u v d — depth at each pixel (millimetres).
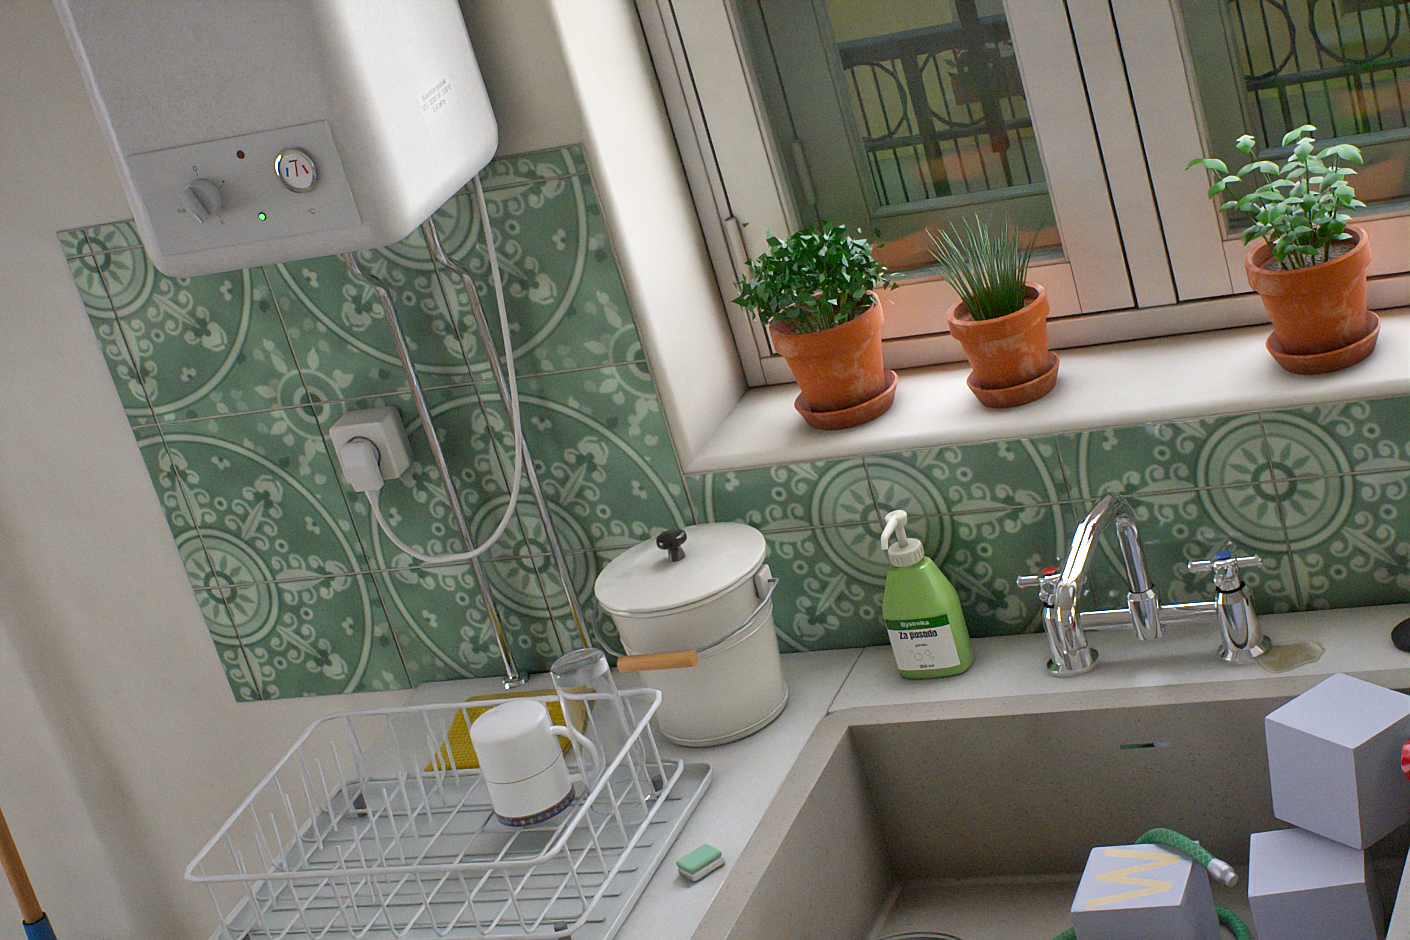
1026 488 2788
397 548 3091
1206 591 2771
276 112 2575
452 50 2705
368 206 2590
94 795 3424
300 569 3151
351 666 3189
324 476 3081
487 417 2973
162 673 3297
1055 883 2764
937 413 2848
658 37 2902
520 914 2523
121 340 3093
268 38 2542
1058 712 2692
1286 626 2723
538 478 2961
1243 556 2740
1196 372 2759
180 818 3392
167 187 2650
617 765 2617
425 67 2656
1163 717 2654
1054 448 2758
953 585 2868
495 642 3103
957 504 2824
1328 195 2636
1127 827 2720
